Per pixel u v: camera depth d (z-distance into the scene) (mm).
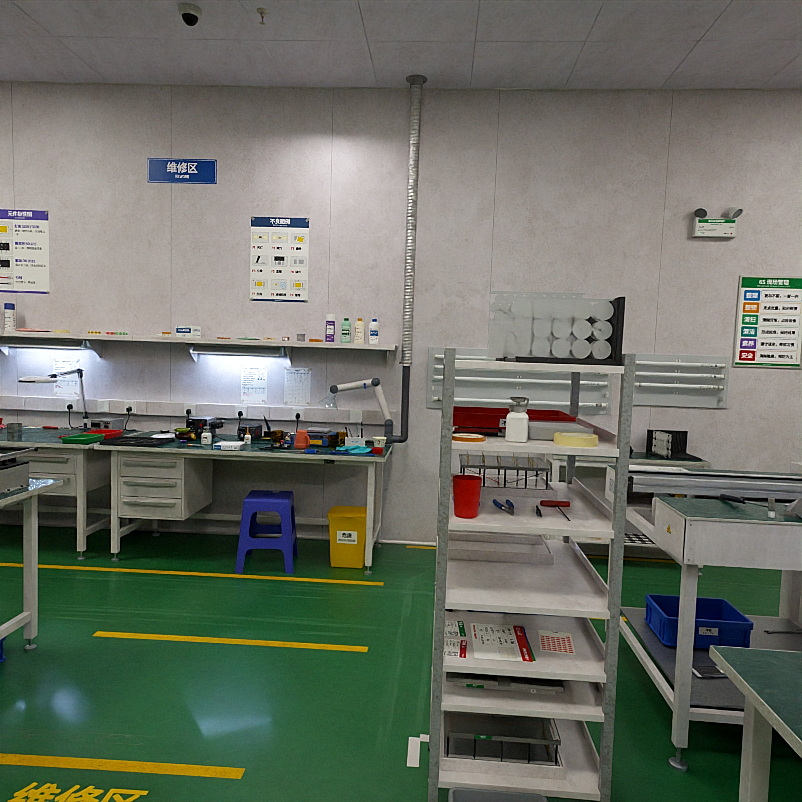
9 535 4500
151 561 4040
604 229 4355
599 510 1740
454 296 4452
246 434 4161
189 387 4621
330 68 4100
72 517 4750
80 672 2657
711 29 3497
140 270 4581
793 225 4277
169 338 4349
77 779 2013
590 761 1703
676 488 2574
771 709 1157
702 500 2298
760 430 4388
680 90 4259
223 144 4477
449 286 4449
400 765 2121
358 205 4448
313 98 4414
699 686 2297
